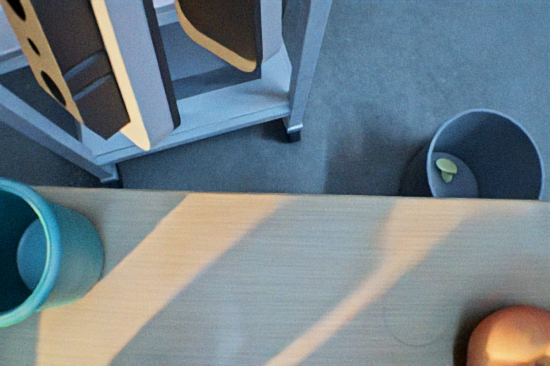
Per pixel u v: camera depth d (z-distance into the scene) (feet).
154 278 1.090
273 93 3.164
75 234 0.915
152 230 1.107
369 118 3.924
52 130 2.408
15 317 0.762
